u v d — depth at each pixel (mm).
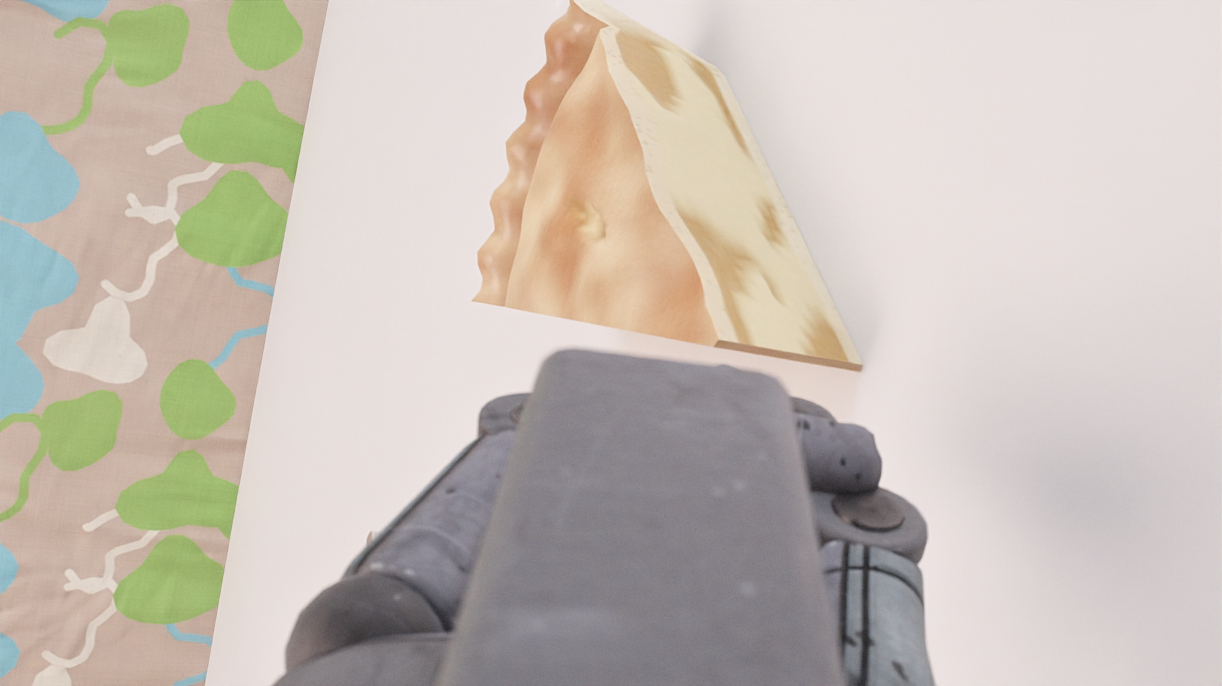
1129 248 131
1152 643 120
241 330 774
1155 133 130
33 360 716
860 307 177
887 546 104
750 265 180
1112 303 132
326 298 593
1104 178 136
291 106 764
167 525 773
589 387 52
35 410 721
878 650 87
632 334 250
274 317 758
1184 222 125
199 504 780
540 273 216
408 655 69
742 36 225
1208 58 125
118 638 770
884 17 182
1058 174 143
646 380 54
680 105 210
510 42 367
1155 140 130
